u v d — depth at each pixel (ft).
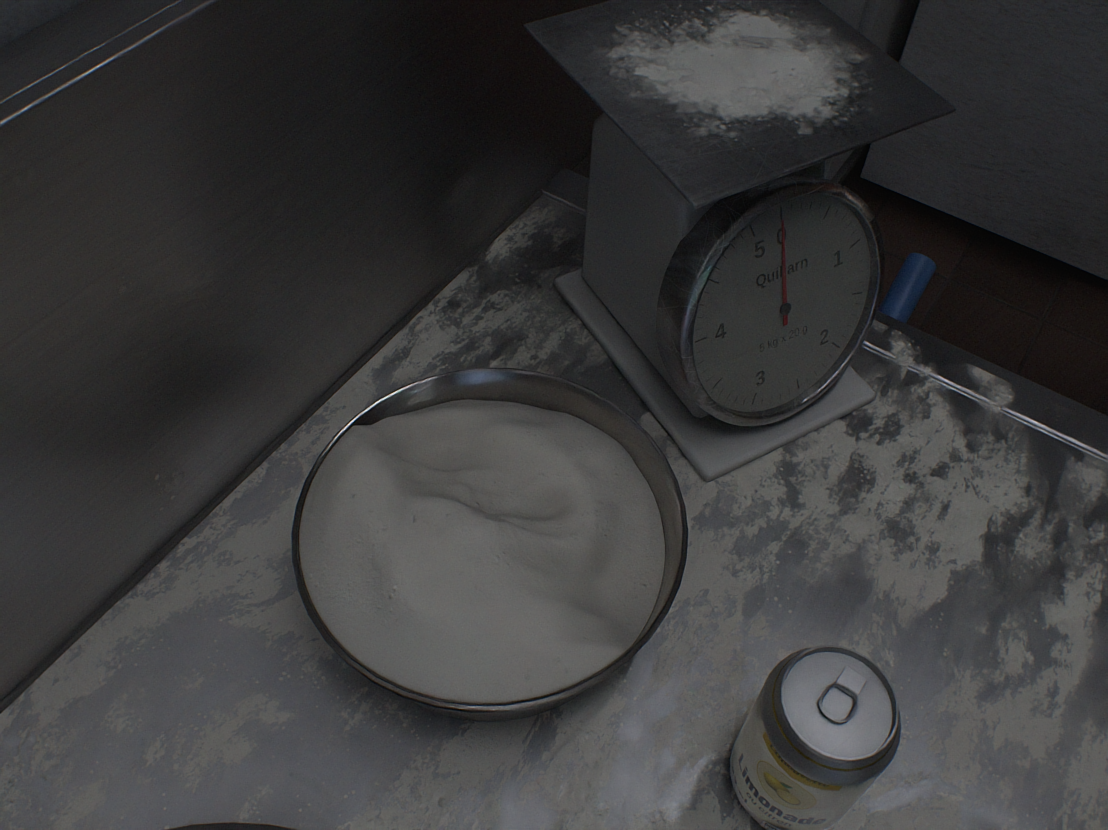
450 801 1.728
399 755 1.772
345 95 1.832
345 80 1.812
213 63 1.528
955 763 1.812
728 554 2.056
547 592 1.691
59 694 1.808
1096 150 6.061
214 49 1.517
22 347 1.465
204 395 1.881
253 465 2.120
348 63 1.798
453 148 2.239
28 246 1.393
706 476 2.145
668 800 1.747
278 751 1.766
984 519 2.139
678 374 2.029
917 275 2.888
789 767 1.475
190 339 1.774
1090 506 2.176
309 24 1.667
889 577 2.040
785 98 1.849
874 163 6.982
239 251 1.778
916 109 1.850
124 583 1.936
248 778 1.735
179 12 1.447
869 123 1.816
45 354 1.508
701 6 2.032
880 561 2.062
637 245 2.136
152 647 1.872
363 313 2.233
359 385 2.280
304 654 1.878
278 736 1.782
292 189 1.825
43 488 1.633
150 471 1.847
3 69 1.346
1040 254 7.082
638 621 1.785
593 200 2.242
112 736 1.768
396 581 1.623
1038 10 5.716
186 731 1.778
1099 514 2.164
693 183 1.686
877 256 2.123
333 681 1.849
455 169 2.289
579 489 1.903
